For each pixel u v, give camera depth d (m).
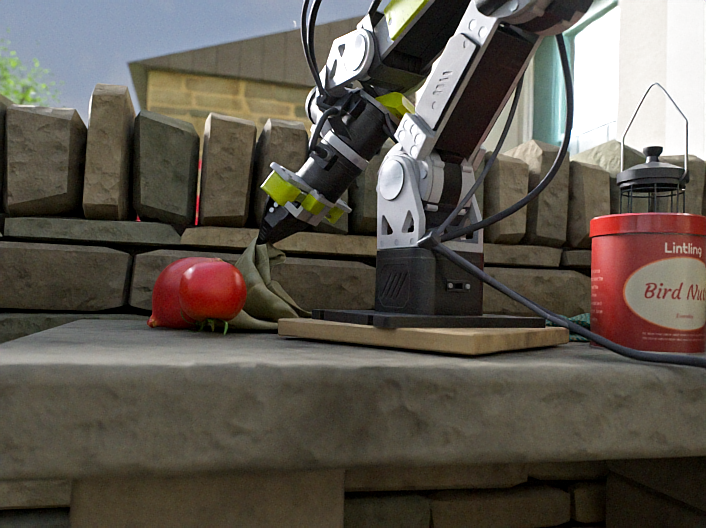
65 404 0.334
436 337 0.455
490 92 0.530
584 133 2.148
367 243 0.891
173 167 0.846
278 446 0.362
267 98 4.805
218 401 0.354
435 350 0.456
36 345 0.426
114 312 0.825
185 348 0.443
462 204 0.537
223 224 0.861
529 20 0.477
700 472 0.755
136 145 0.836
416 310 0.528
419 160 0.552
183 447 0.349
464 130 0.547
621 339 0.560
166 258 0.805
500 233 0.939
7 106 0.816
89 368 0.342
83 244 0.818
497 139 2.514
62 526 0.778
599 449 0.417
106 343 0.458
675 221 0.545
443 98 0.524
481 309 0.558
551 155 0.970
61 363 0.342
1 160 0.801
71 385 0.335
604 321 0.577
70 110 0.820
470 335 0.438
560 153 0.580
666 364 0.454
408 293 0.536
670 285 0.545
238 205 0.851
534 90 2.479
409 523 0.883
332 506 0.439
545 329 0.545
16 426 0.327
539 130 2.430
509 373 0.404
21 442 0.328
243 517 0.423
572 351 0.539
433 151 0.555
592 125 2.097
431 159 0.546
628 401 0.423
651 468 0.834
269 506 0.428
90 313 0.817
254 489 0.425
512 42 0.504
